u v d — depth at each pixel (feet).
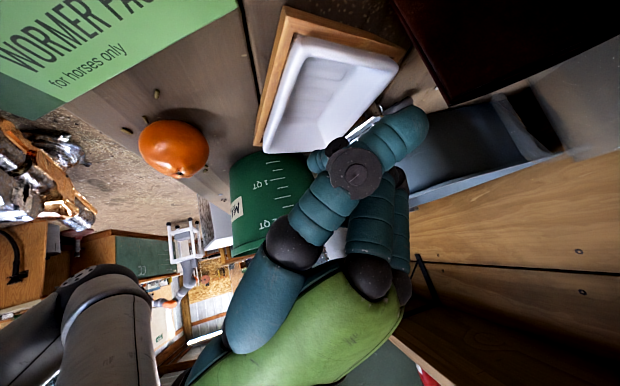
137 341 0.602
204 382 0.242
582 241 1.070
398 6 0.397
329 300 0.204
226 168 1.024
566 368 1.109
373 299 0.211
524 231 1.317
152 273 11.239
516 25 0.307
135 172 5.804
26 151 3.216
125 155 5.006
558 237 1.160
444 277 2.126
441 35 0.350
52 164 3.819
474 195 1.587
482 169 0.917
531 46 0.296
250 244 0.791
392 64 0.458
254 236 0.805
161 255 12.421
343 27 0.433
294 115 0.644
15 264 6.178
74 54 0.288
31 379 0.714
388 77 0.495
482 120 1.054
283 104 0.473
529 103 1.140
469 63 0.326
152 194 7.392
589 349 1.147
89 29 0.267
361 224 0.233
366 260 0.211
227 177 1.125
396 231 0.277
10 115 3.325
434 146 0.968
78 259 9.066
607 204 0.959
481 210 1.562
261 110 0.545
